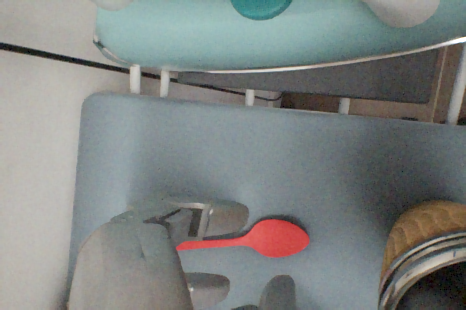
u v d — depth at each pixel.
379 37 0.286
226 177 0.370
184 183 0.381
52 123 0.380
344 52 0.309
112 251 0.170
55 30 0.365
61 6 0.367
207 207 0.248
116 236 0.181
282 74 0.355
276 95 1.157
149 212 0.219
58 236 0.414
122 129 0.394
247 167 0.363
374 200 0.336
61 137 0.395
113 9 0.305
